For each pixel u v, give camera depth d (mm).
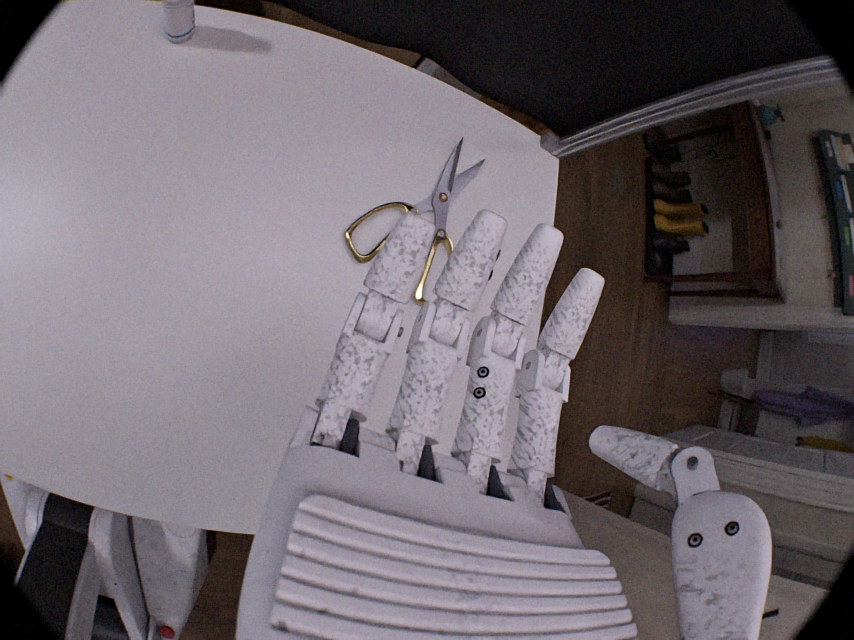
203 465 275
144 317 250
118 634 390
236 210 283
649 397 1924
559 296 1502
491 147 402
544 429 106
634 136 1826
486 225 104
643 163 1862
